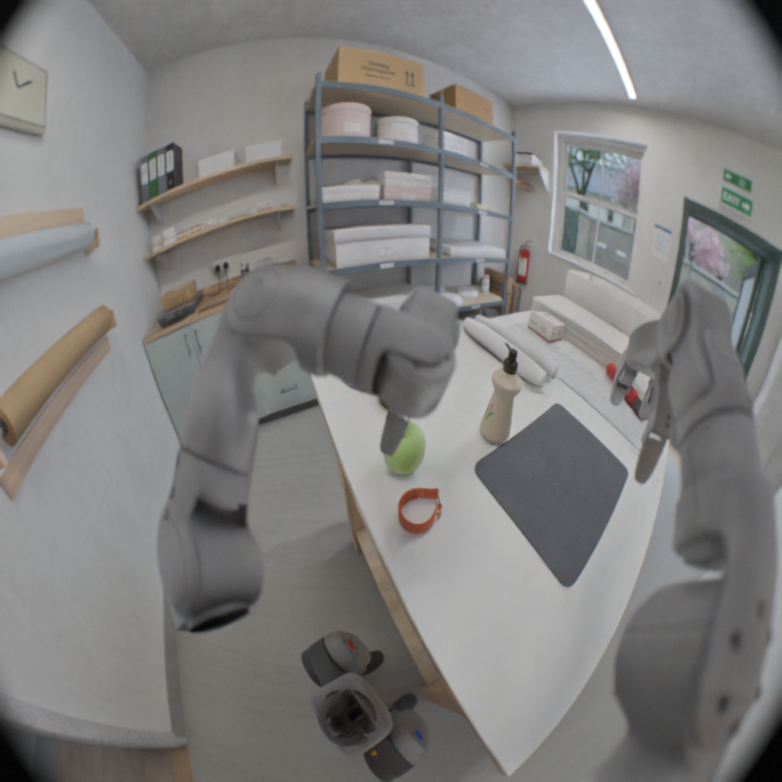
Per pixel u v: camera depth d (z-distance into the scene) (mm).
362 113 1231
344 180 1808
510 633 230
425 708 582
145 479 894
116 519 541
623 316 849
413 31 1012
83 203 337
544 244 2466
